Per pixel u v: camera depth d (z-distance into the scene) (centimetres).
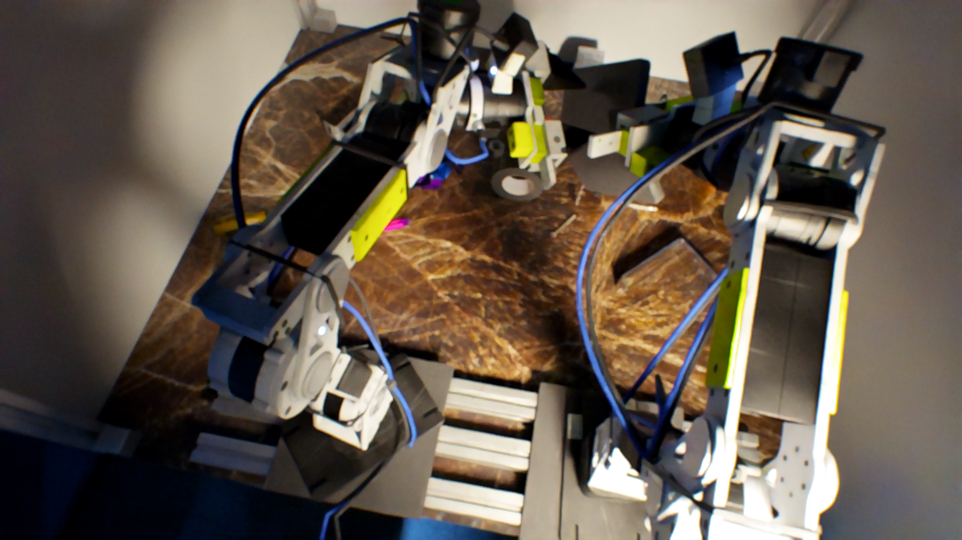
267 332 34.8
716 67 44.0
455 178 104.8
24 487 134.0
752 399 34.2
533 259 97.3
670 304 94.5
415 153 47.5
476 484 79.0
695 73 44.6
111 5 69.6
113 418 80.6
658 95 118.4
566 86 63.7
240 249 38.1
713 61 43.7
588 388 86.6
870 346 74.9
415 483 74.3
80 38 66.0
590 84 64.9
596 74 63.7
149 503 151.2
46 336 68.9
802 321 35.2
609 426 62.9
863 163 36.7
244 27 100.2
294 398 42.5
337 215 41.5
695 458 34.8
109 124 72.8
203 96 91.8
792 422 36.0
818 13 100.4
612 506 73.3
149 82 78.7
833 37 100.0
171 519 149.6
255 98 50.9
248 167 103.4
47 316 68.5
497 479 79.4
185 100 87.4
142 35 75.8
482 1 112.1
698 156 46.2
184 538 147.6
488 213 101.4
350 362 51.3
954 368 60.6
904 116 76.5
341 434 68.5
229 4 94.4
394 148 48.4
